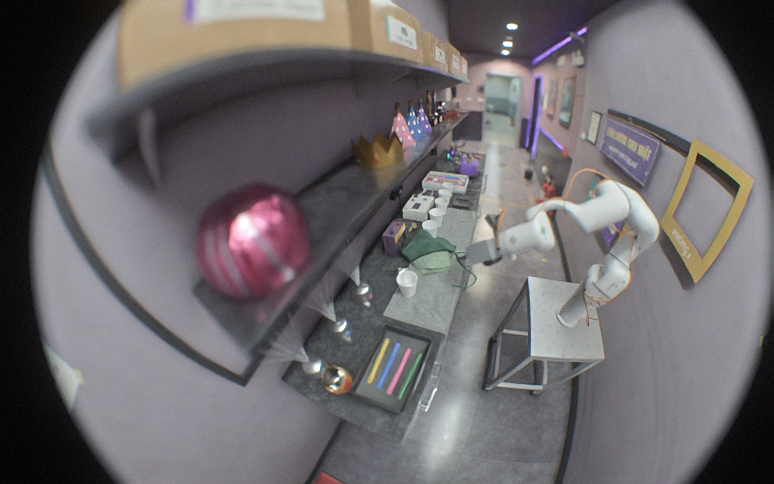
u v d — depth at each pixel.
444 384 1.261
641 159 0.647
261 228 0.249
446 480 0.733
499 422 0.988
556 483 0.495
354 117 0.686
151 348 0.178
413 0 0.722
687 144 0.256
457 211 1.216
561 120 2.109
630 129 0.698
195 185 0.269
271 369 0.524
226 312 0.253
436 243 0.909
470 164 1.492
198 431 0.225
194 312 0.295
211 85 0.125
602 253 1.166
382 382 0.552
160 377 0.181
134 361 0.129
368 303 0.796
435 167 1.762
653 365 0.388
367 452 0.916
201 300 0.270
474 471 0.754
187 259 0.278
